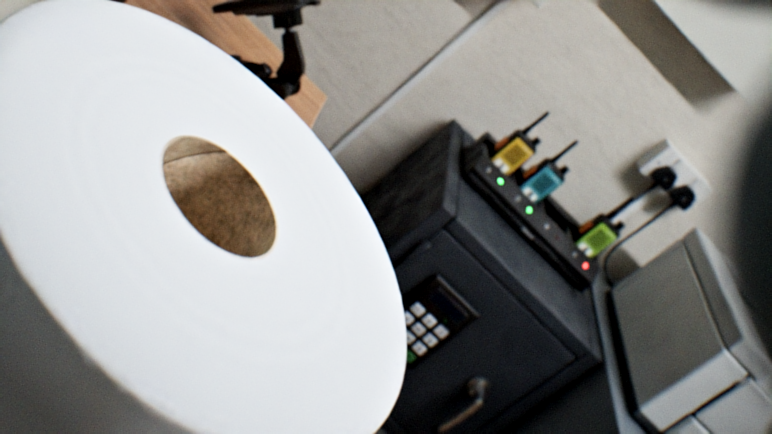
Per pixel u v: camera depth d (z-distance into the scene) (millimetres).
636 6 1791
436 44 1856
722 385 1425
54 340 159
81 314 162
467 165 1671
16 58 200
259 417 179
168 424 163
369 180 1961
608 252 1888
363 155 1945
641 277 1750
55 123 194
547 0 1679
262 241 234
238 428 172
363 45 1873
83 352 158
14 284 160
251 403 180
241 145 250
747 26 1680
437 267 1533
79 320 161
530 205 1675
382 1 1841
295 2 704
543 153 1901
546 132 1887
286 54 779
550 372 1571
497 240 1569
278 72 782
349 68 1891
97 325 163
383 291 253
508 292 1535
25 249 163
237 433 171
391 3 1841
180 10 816
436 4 1832
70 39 221
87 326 161
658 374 1485
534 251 1676
